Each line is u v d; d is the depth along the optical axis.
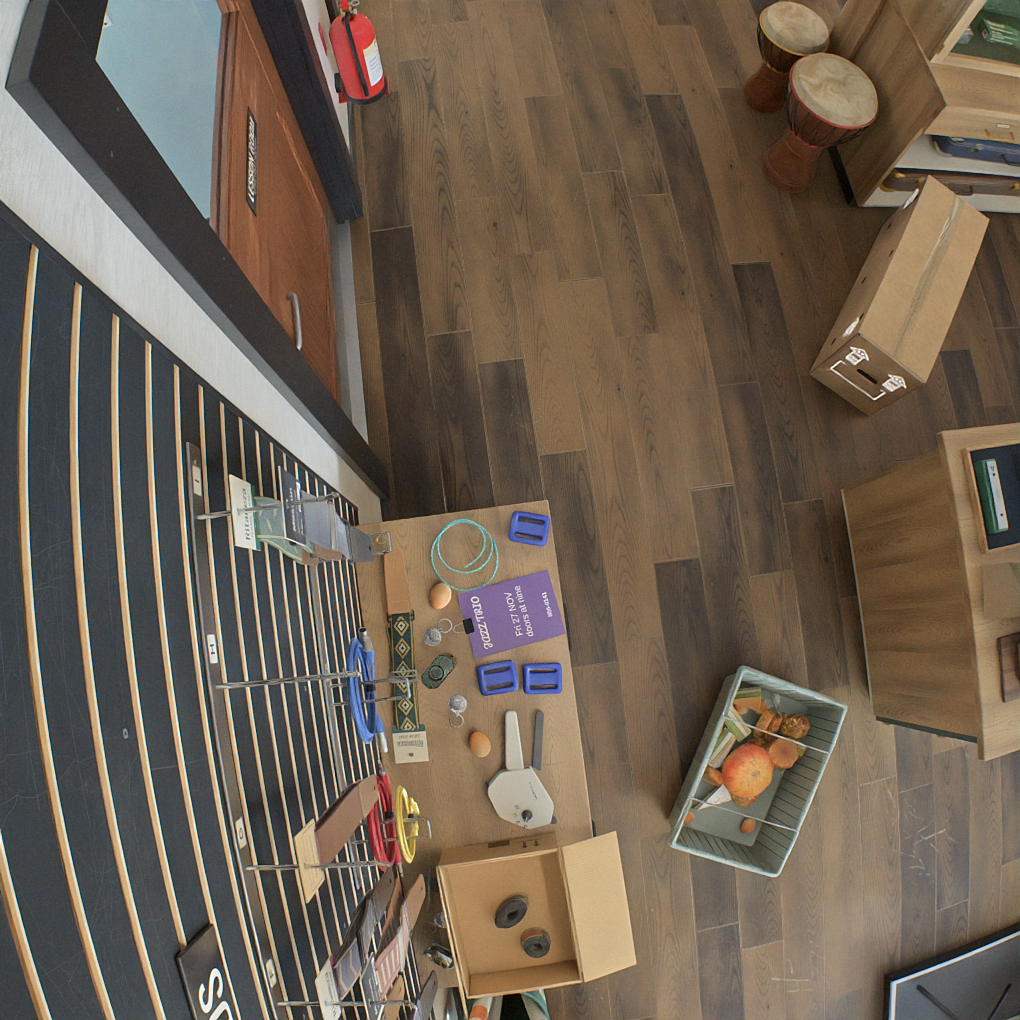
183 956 0.551
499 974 1.612
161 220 0.750
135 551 0.644
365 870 1.344
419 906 1.122
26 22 0.459
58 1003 0.366
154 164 0.728
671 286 2.693
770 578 2.559
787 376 2.650
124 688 0.580
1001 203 2.648
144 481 0.681
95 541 0.569
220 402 0.949
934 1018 2.249
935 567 1.928
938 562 1.909
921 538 1.992
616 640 2.535
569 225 2.724
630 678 2.519
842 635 2.532
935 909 2.390
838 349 2.376
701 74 2.825
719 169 2.760
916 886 2.405
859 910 2.399
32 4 0.462
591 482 2.602
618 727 2.498
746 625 2.539
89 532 0.560
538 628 1.745
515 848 1.602
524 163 2.760
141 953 0.501
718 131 2.785
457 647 1.743
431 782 1.704
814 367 2.605
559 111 2.793
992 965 2.273
